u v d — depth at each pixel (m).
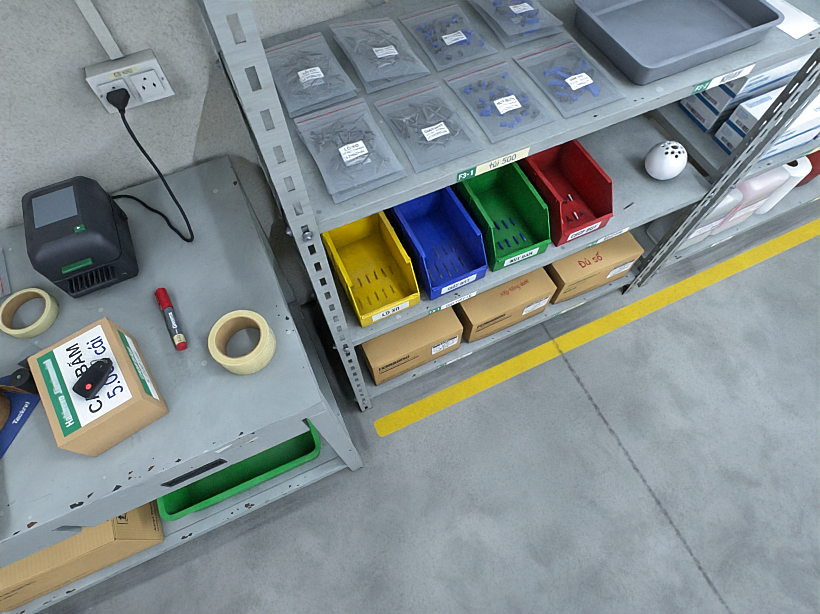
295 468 1.370
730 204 1.524
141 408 0.740
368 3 0.938
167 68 0.879
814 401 1.590
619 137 1.367
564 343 1.700
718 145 1.346
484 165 0.742
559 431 1.560
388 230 1.082
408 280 1.134
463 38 0.846
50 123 0.871
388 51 0.812
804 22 0.870
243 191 1.074
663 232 1.675
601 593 1.354
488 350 1.693
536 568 1.385
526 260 1.185
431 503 1.468
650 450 1.528
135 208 0.998
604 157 1.333
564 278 1.489
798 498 1.457
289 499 1.481
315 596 1.363
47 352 0.757
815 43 0.862
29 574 1.048
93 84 0.812
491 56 0.844
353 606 1.350
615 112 0.776
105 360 0.734
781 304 1.754
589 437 1.550
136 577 1.392
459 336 1.466
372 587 1.370
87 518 0.812
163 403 0.797
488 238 1.115
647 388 1.620
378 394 1.526
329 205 0.700
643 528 1.427
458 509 1.459
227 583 1.381
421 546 1.416
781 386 1.615
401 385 1.640
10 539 0.723
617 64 0.817
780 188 1.662
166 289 0.908
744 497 1.461
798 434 1.543
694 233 1.618
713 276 1.813
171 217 0.986
